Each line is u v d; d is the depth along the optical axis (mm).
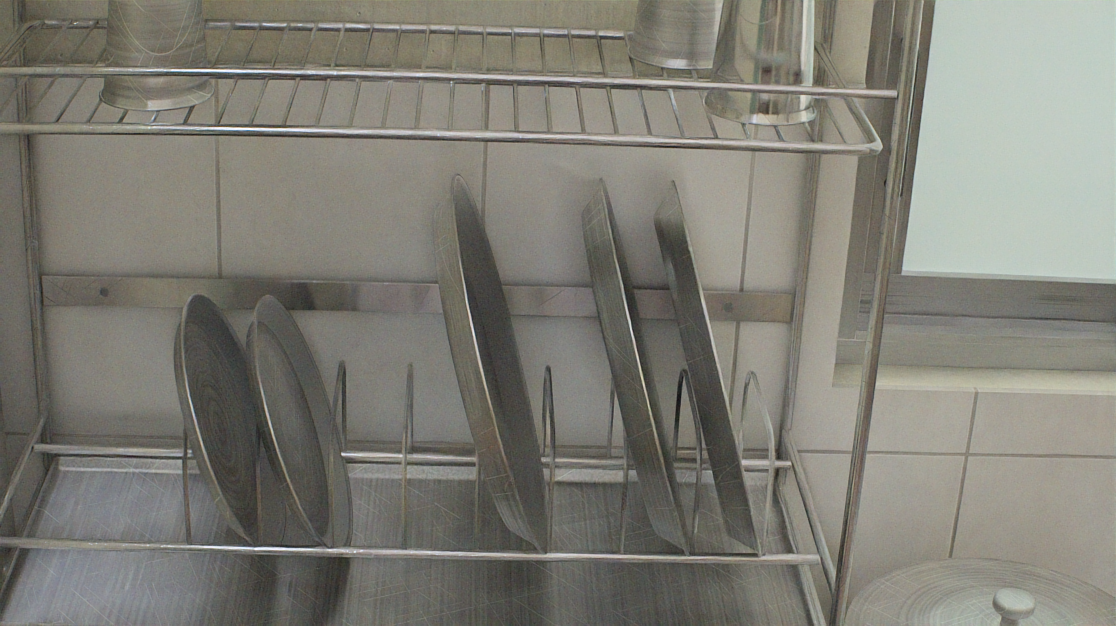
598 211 1247
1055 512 1571
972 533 1573
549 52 1358
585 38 1327
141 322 1415
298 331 1376
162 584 1310
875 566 1578
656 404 1444
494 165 1386
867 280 1551
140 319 1414
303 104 1350
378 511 1427
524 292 1428
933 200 1534
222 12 1319
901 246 1539
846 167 1413
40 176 1353
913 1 1081
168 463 1451
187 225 1383
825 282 1455
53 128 1075
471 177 1388
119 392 1440
